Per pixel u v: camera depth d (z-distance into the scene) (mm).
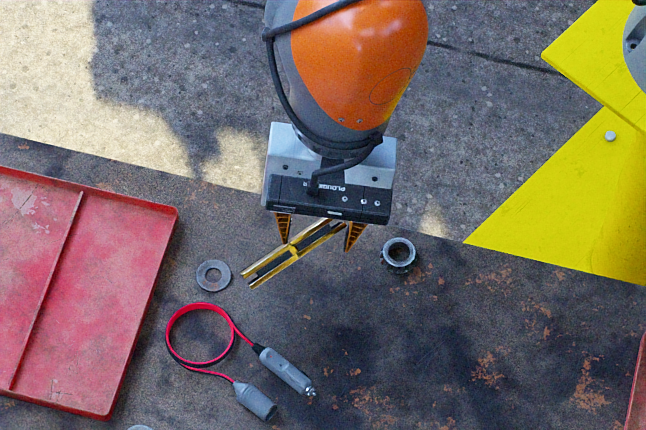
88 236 1969
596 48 2317
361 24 1535
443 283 1946
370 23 1536
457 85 3084
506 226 2931
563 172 2983
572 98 3072
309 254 1962
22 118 3042
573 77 2296
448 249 1967
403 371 1893
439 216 2954
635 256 2739
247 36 3131
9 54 3108
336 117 1619
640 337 1915
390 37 1545
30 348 1900
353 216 1678
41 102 3059
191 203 1993
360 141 1652
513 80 3090
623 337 1915
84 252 1959
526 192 2964
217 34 3133
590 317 1927
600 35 2328
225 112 3052
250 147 3017
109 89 3073
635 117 2265
